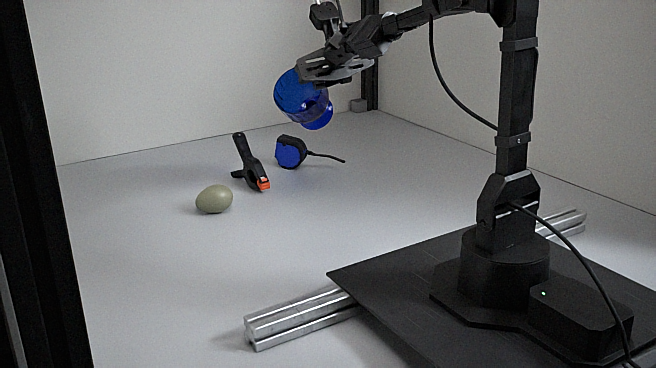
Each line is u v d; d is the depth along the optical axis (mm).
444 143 1732
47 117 1579
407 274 1010
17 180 397
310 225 1284
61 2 1515
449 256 1061
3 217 391
